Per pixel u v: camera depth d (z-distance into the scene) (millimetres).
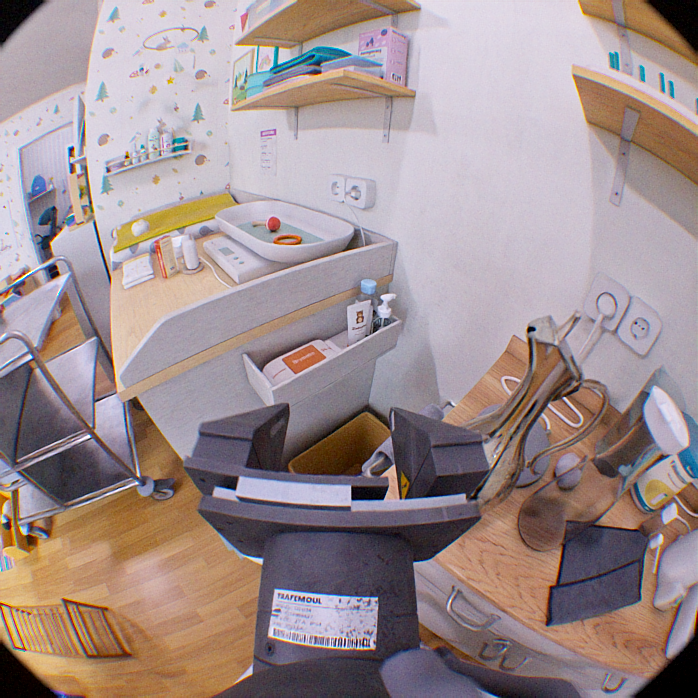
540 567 224
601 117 178
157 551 784
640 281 285
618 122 155
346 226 755
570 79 200
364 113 579
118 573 622
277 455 157
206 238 956
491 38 245
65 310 2080
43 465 597
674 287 223
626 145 194
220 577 772
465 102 389
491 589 217
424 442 118
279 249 610
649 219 226
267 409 164
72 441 572
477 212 508
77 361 839
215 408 593
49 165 1779
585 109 188
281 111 798
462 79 358
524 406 185
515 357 556
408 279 738
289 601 61
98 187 840
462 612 317
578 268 386
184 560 791
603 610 118
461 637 398
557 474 320
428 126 483
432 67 381
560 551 235
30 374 721
